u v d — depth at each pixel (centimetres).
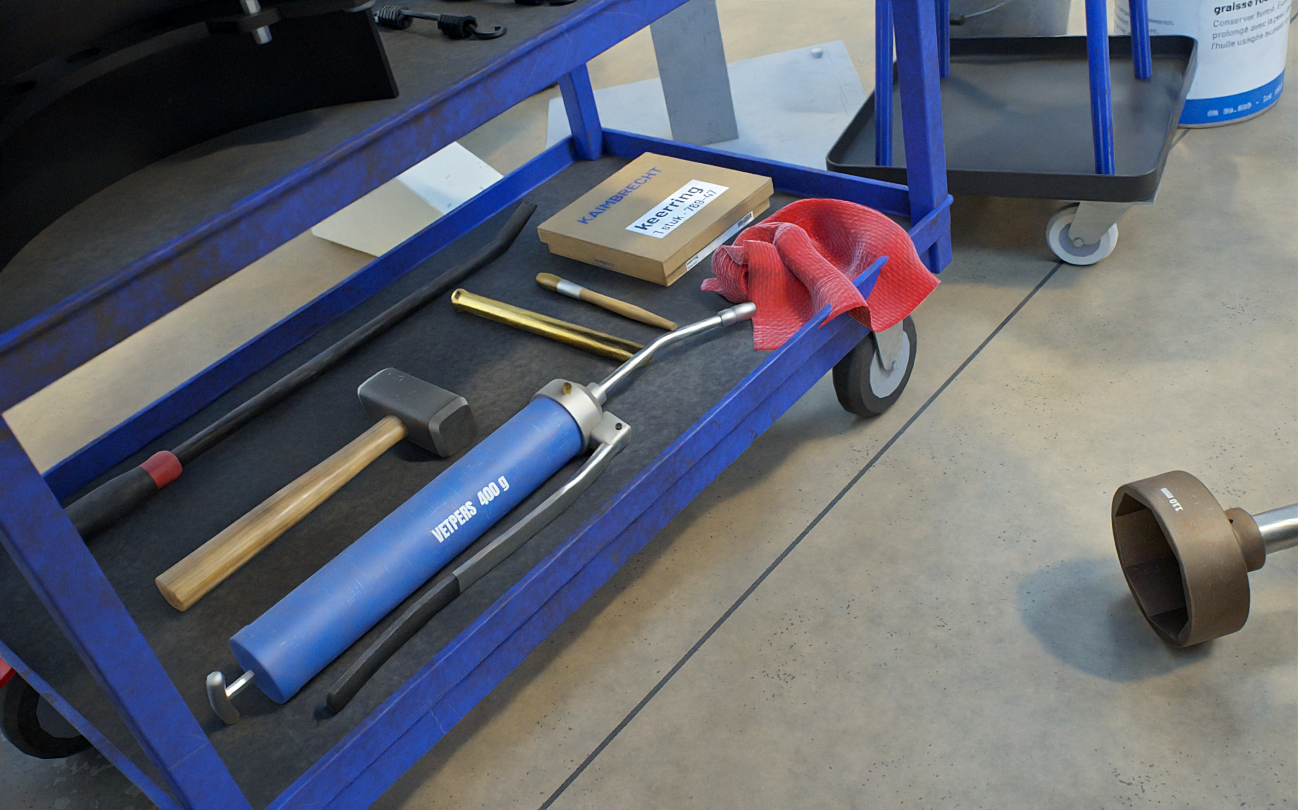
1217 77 164.1
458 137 74.2
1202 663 99.9
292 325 127.6
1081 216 143.0
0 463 59.1
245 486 109.9
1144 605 104.4
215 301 183.9
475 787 103.9
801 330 107.6
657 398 108.6
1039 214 159.1
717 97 187.2
